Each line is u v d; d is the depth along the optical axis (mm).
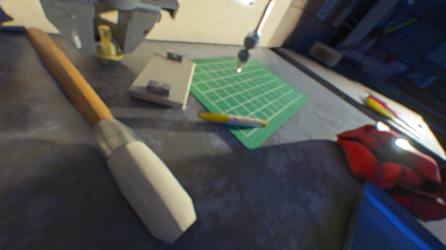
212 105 228
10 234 86
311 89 454
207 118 193
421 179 205
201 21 348
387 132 263
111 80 194
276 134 239
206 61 324
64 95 156
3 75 148
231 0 357
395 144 251
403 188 205
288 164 203
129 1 133
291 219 151
